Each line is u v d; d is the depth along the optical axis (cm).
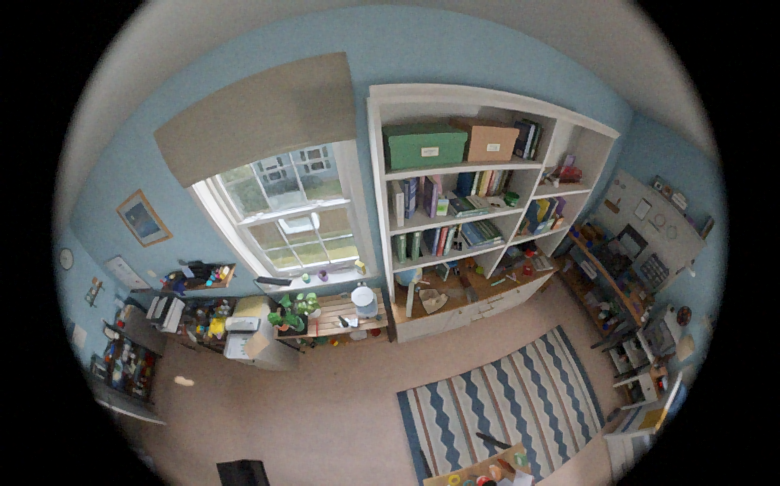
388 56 54.2
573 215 108.5
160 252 85.5
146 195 56.6
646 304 70.7
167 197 64.4
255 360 106.9
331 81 54.0
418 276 119.1
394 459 87.1
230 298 136.6
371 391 137.2
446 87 40.5
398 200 71.0
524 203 85.0
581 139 84.7
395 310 122.7
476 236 107.7
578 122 51.4
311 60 46.8
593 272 158.1
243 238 108.4
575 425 65.9
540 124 58.2
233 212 98.1
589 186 89.0
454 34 48.8
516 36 46.8
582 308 160.8
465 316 149.6
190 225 81.5
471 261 142.4
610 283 108.5
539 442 70.0
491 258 124.6
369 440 101.6
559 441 61.3
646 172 76.0
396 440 101.1
